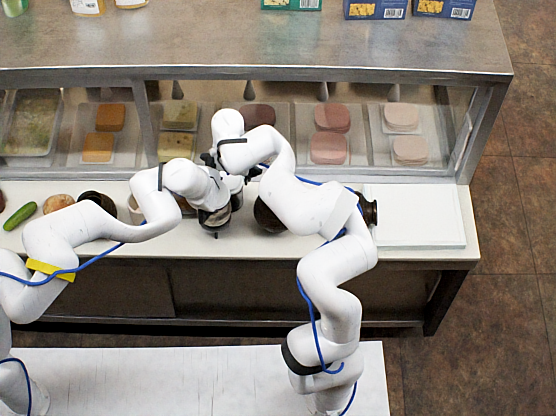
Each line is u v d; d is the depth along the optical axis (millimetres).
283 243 2010
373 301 2466
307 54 1723
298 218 1396
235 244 2005
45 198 2074
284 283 2346
